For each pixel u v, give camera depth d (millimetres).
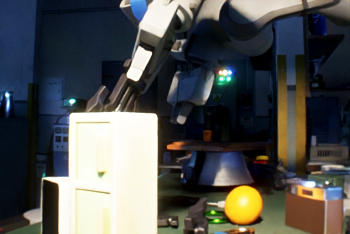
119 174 509
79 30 8431
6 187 3386
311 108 3265
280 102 2161
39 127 8349
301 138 2116
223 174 1460
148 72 758
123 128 520
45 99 8254
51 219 730
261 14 986
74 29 8456
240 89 7621
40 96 8427
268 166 1854
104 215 508
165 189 1548
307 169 2530
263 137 4426
